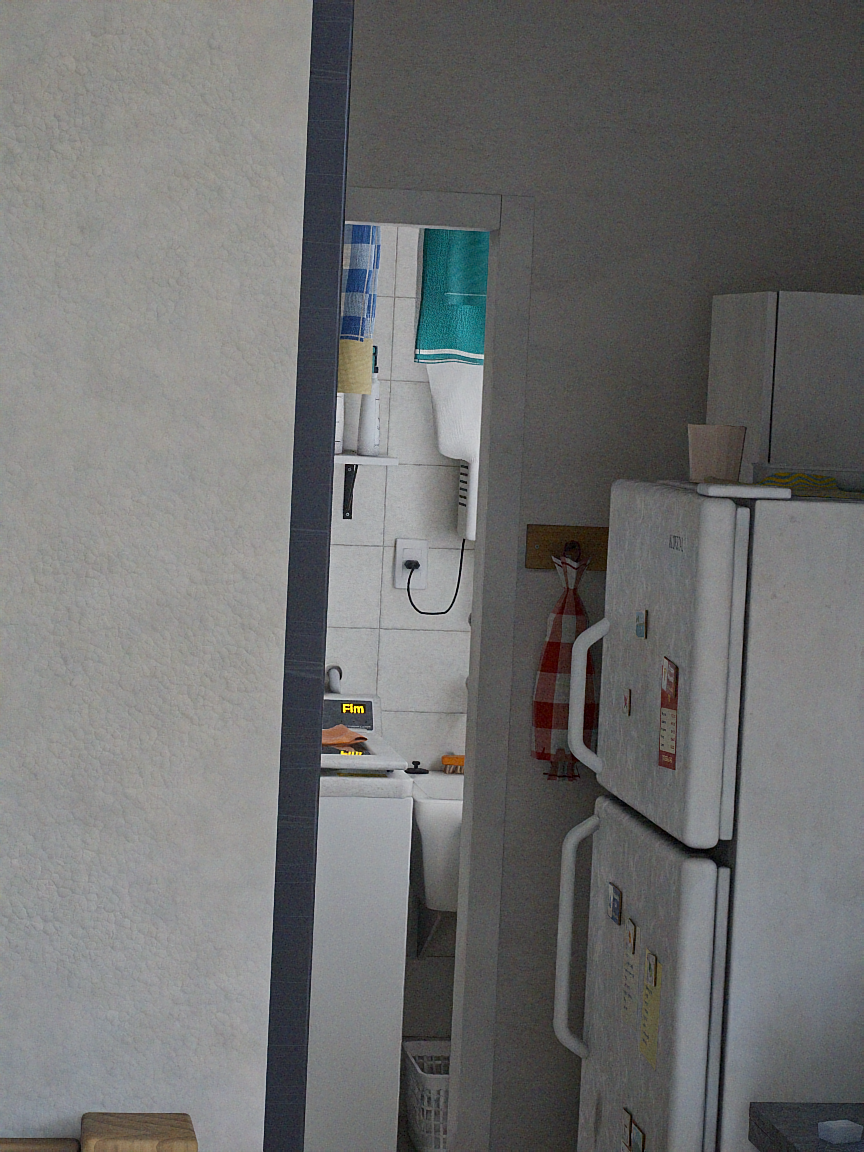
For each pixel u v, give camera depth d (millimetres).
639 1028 4195
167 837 1188
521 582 5401
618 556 4443
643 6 5354
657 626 4174
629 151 5370
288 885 1241
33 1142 1175
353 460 6942
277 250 1177
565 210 5361
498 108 5329
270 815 1194
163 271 1171
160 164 1168
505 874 5438
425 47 5301
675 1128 3998
